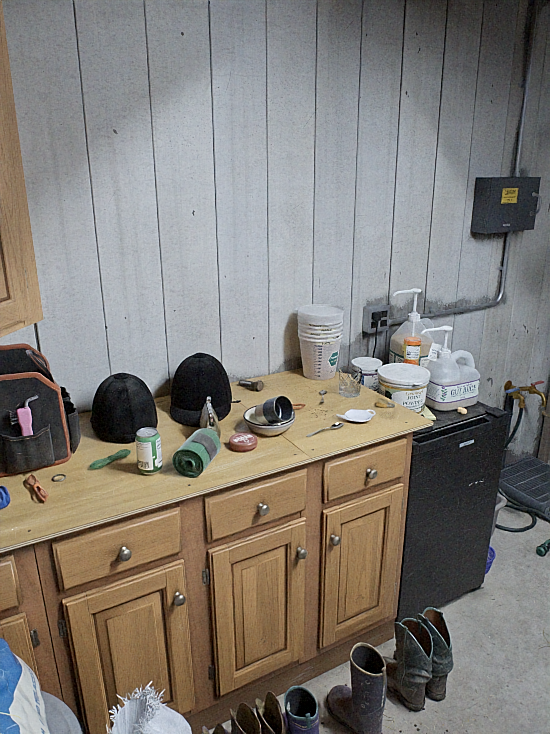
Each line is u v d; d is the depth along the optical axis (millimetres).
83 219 1740
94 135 1686
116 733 1161
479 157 2465
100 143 1701
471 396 2151
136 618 1494
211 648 1685
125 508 1392
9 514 1367
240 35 1810
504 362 2962
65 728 1183
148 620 1516
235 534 1603
